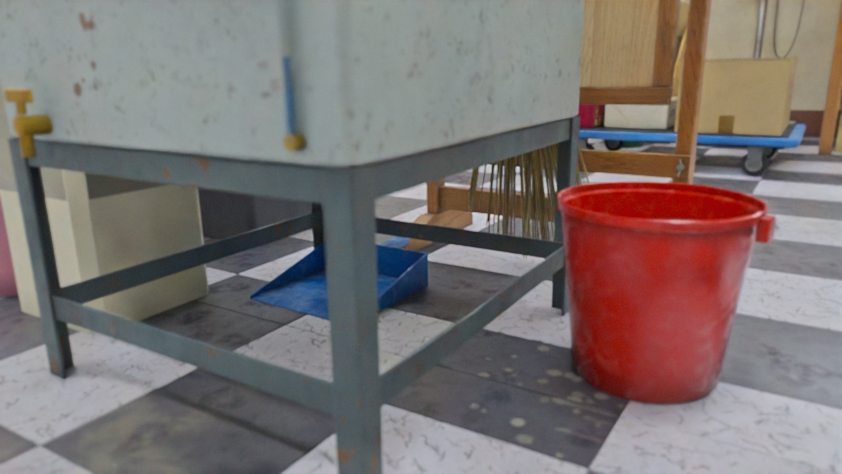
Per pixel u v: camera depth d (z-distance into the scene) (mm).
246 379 616
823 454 631
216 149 558
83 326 757
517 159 1248
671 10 1063
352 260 504
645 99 1116
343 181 490
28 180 740
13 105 719
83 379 807
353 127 482
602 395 747
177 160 596
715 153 2634
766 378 781
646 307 685
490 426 687
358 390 534
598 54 1147
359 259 509
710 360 715
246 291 1110
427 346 631
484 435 671
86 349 892
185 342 656
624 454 635
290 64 481
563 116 867
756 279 1130
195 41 541
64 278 944
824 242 1349
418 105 554
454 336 679
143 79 589
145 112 598
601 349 735
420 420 700
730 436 663
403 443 659
